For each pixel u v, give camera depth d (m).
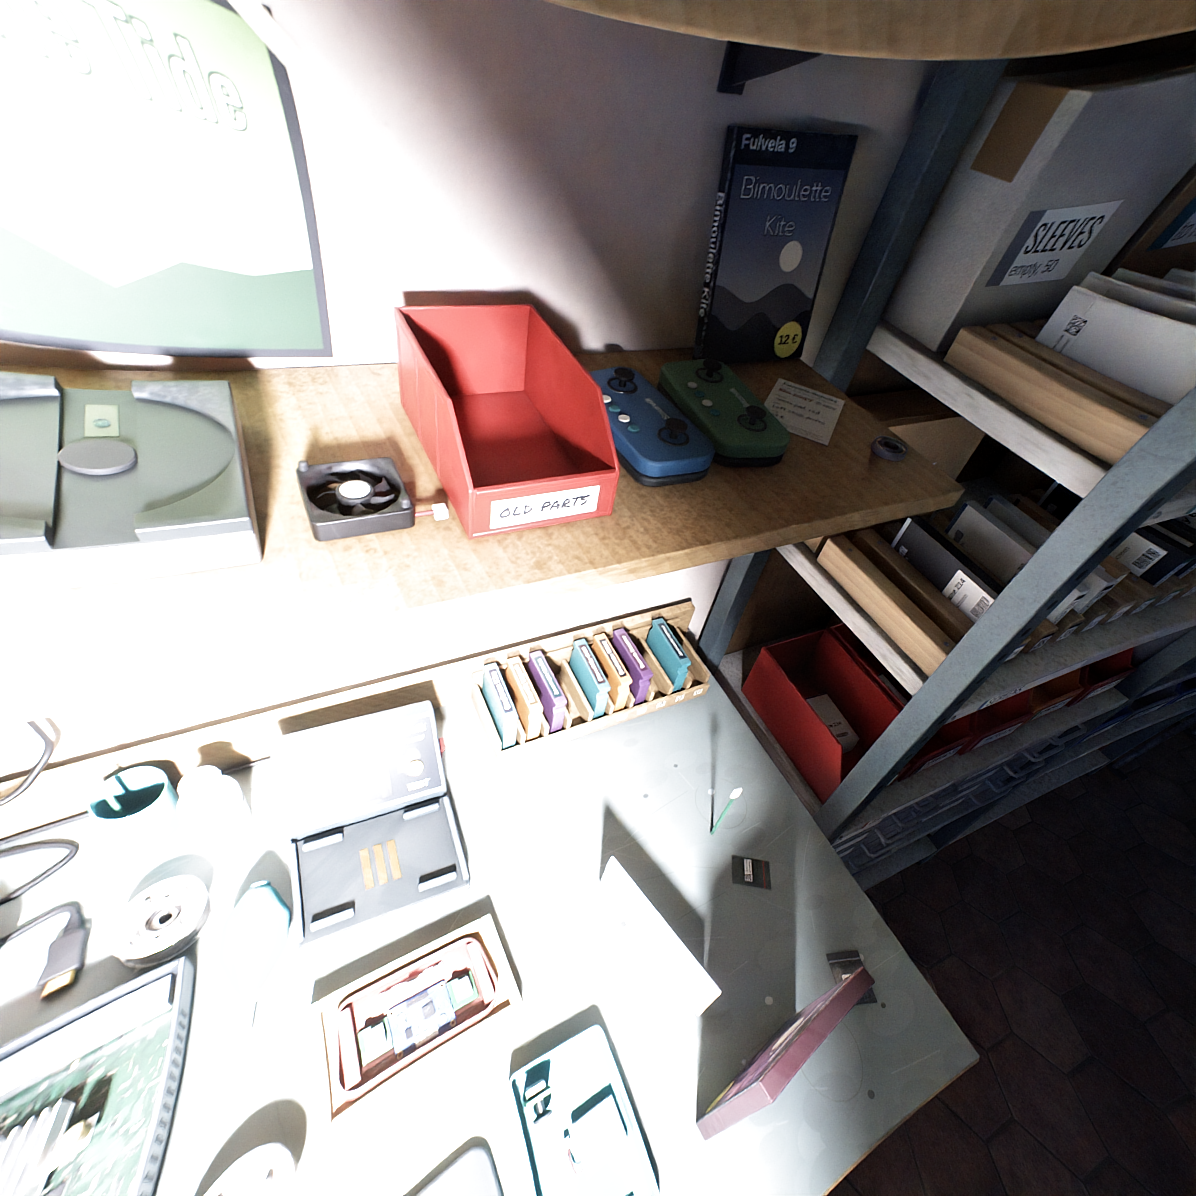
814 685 1.164
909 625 0.792
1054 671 0.835
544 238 0.549
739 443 0.524
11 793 0.658
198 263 0.458
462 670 0.856
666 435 0.513
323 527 0.391
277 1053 0.619
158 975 0.619
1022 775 1.445
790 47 0.259
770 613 1.158
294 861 0.699
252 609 0.354
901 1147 1.426
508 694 0.824
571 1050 0.650
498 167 0.498
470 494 0.397
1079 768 2.076
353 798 0.738
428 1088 0.616
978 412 0.650
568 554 0.430
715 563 1.012
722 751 0.922
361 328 0.533
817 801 1.010
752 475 0.537
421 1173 0.585
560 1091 0.628
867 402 0.820
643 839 0.812
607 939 0.726
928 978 1.649
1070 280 0.724
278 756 0.702
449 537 0.421
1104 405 0.572
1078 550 0.564
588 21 0.469
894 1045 0.709
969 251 0.649
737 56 0.519
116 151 0.417
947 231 0.663
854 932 0.781
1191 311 0.608
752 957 0.740
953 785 1.157
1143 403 0.585
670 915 0.755
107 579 0.347
